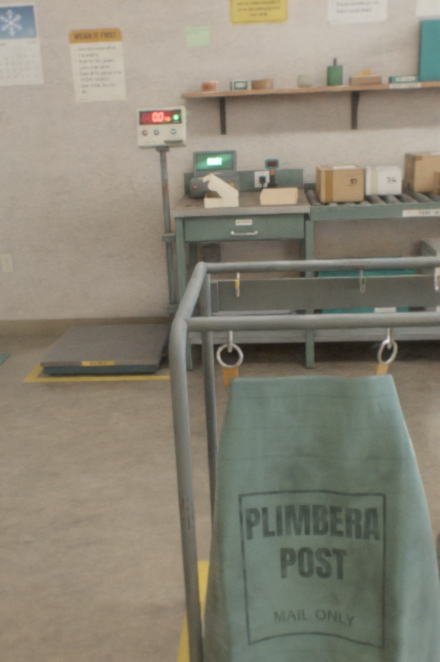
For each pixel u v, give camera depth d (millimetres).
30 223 4049
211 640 1314
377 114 3753
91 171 3935
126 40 3708
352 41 3646
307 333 3498
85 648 1786
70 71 3773
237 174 3842
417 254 3977
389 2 3579
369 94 3723
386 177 3484
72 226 4040
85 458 2748
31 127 3878
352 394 1192
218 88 3636
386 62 3669
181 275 3441
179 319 1166
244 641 1256
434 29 3515
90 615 1901
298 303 1656
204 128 3826
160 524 2297
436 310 3578
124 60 3740
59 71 3776
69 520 2341
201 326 1166
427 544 1213
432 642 1258
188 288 1358
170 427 2979
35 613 1917
